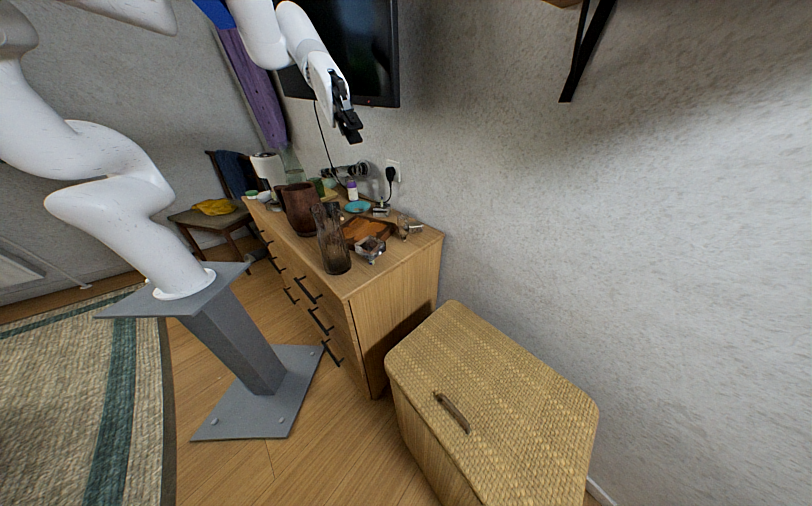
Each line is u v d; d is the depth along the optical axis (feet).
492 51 1.671
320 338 4.379
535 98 1.597
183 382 3.870
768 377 1.501
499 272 2.443
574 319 2.074
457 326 2.370
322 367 3.936
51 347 4.533
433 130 2.286
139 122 5.294
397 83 1.799
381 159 3.081
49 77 4.674
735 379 1.585
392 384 2.188
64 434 3.525
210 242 6.857
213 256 6.546
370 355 2.676
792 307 1.331
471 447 1.610
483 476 1.512
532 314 2.371
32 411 3.787
